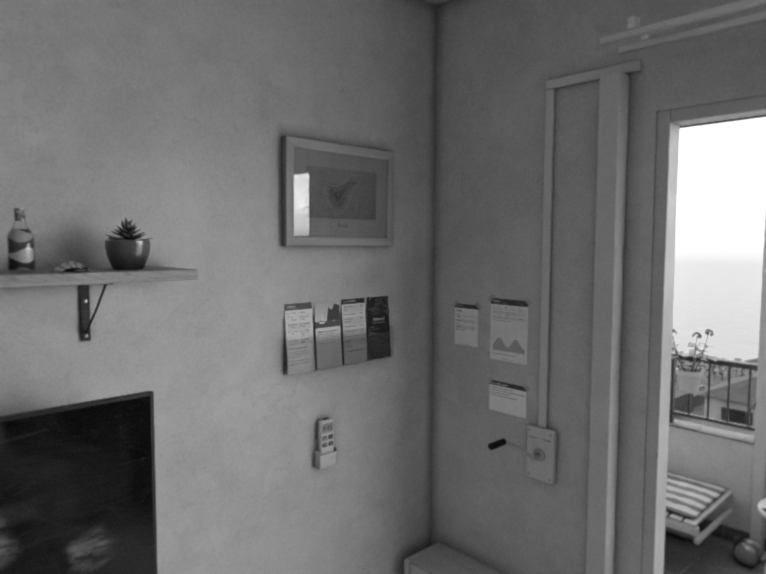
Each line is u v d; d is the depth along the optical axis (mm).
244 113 1630
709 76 1484
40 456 1161
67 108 1328
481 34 1992
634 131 1628
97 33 1362
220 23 1568
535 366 1891
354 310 1937
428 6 2105
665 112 1570
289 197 1716
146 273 1269
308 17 1758
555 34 1791
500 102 1947
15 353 1283
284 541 1797
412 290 2125
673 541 3536
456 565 2065
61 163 1325
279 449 1767
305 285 1801
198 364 1575
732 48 1444
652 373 1624
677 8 1533
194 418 1576
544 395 1858
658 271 1601
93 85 1362
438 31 2131
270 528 1760
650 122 1595
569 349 1801
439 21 2125
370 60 1933
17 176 1268
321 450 1847
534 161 1863
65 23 1316
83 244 1365
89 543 1232
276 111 1699
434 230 2185
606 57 1677
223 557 1657
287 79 1719
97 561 1245
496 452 2019
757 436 3347
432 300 2201
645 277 1622
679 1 1528
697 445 3669
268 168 1691
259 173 1672
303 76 1757
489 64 1973
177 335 1531
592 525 1704
